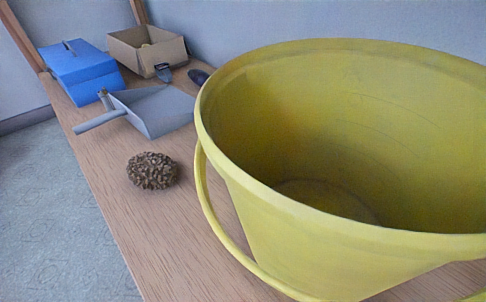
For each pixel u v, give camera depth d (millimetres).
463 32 328
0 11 753
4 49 862
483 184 191
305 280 203
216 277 305
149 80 778
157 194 415
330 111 336
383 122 304
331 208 367
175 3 868
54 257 566
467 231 177
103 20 1024
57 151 877
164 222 372
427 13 348
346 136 347
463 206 204
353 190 382
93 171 468
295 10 512
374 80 290
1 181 774
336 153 370
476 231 164
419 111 265
